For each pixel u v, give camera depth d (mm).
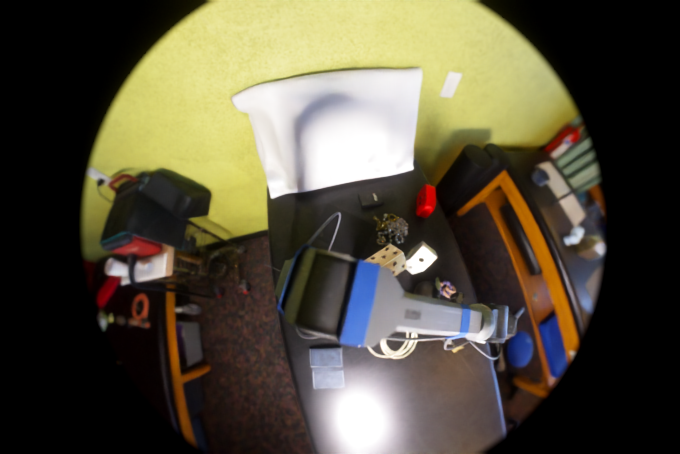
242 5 215
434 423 370
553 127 776
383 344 484
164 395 543
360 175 669
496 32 311
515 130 804
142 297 751
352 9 279
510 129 793
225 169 693
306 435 835
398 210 671
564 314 555
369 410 405
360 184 718
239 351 1080
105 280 782
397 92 457
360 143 562
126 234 389
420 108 633
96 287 752
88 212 495
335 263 163
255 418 870
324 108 456
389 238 628
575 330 480
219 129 510
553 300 631
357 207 677
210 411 853
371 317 150
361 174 666
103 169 386
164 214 558
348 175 657
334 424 387
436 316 167
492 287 1229
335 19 298
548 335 708
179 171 594
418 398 413
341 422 390
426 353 473
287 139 511
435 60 431
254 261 1362
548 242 638
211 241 1294
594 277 502
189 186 624
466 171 638
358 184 718
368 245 620
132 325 681
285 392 973
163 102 335
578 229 537
